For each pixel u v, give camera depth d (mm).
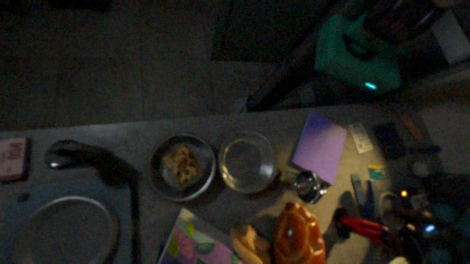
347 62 475
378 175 566
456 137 634
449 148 654
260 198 458
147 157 381
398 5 357
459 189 517
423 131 676
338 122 590
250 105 1353
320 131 550
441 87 659
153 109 1342
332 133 559
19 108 1141
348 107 619
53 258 318
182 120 467
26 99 1164
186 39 1585
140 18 1535
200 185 411
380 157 591
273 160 455
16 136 373
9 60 1204
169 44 1530
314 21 1289
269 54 1589
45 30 1316
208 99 1472
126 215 362
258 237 401
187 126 466
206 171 434
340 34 495
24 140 365
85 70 1304
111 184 371
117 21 1474
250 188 427
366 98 1045
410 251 325
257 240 394
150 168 386
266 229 440
